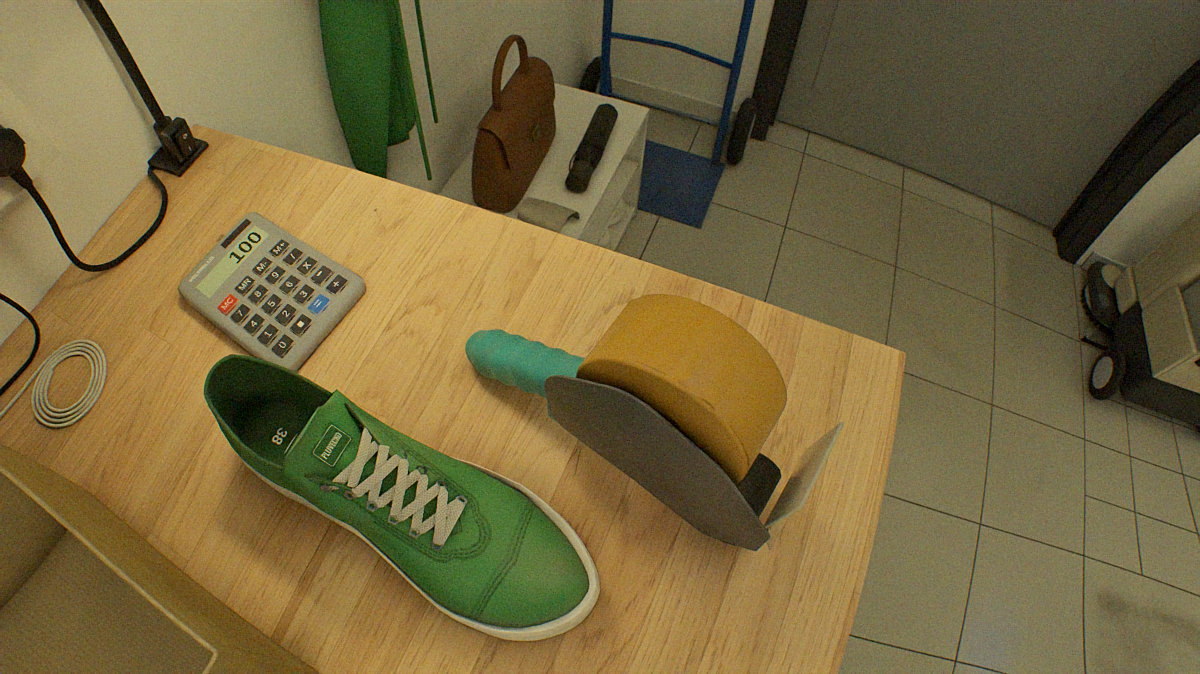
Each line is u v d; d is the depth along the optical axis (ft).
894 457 4.442
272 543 1.264
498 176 3.803
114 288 1.627
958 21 4.695
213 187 1.854
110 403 1.420
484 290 1.651
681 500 1.220
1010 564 3.921
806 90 6.012
